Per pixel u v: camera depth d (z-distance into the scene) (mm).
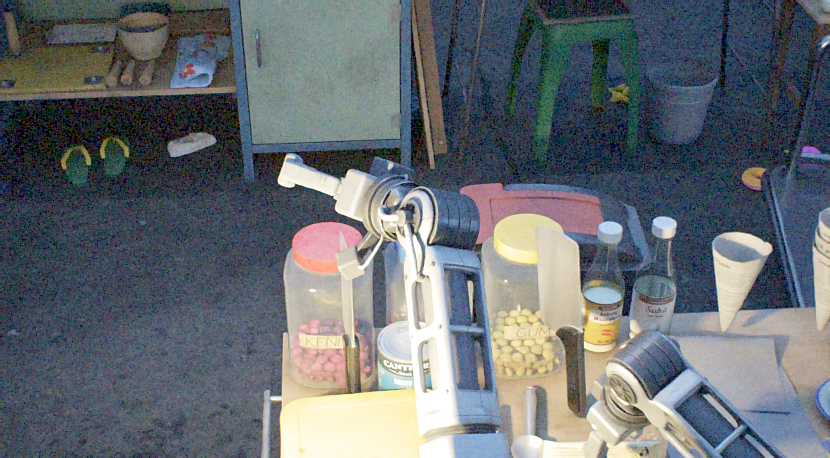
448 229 1090
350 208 1172
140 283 3114
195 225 3354
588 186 3535
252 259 3209
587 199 2533
